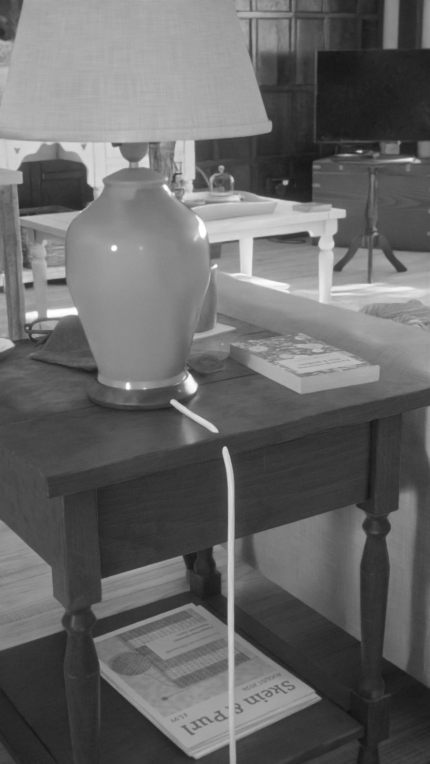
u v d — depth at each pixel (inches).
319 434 47.70
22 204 209.87
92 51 39.48
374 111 227.95
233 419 44.88
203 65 40.35
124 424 44.47
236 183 236.52
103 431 43.66
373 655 53.21
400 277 197.81
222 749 52.25
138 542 43.65
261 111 43.33
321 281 148.27
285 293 70.28
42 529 44.26
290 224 142.00
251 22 228.28
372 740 54.27
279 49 234.14
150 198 44.54
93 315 45.17
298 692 55.79
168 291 44.21
